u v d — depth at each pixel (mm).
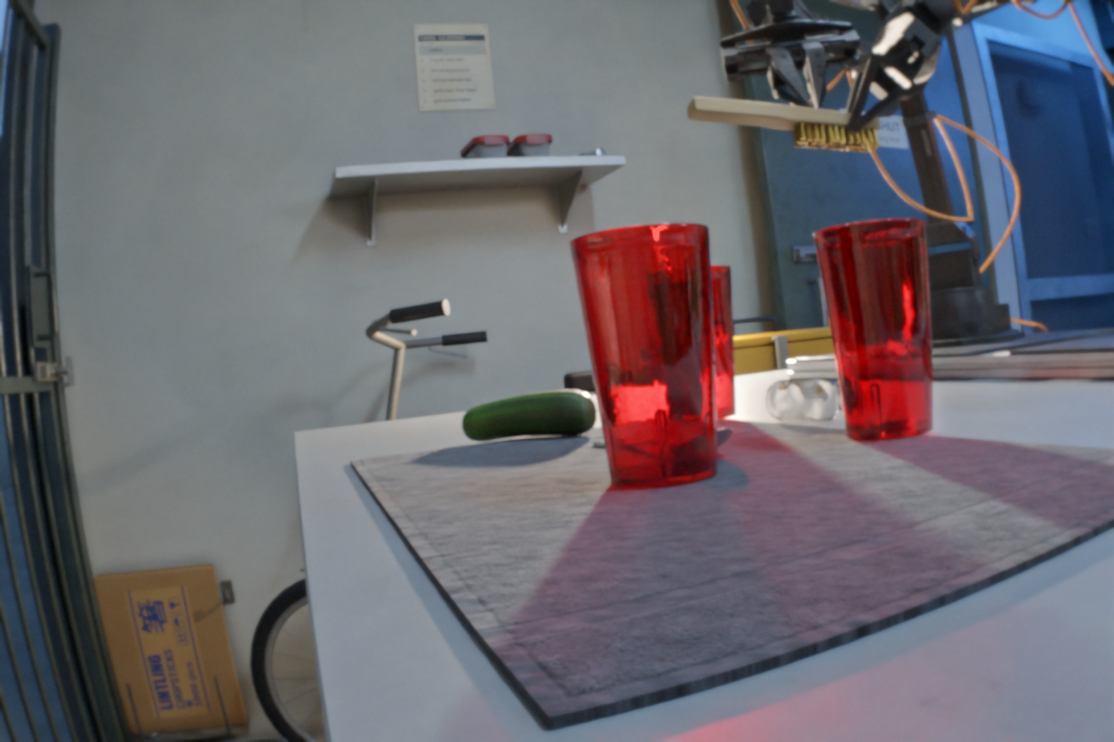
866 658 202
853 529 326
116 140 1843
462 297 2134
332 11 2027
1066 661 168
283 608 1756
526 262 2191
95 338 1827
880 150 2429
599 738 181
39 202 1592
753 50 799
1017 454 420
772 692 193
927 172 1122
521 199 2189
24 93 1633
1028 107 2793
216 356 1930
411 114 2096
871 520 336
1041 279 2754
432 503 511
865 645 212
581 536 381
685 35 2364
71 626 1513
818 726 169
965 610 221
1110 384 681
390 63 2078
